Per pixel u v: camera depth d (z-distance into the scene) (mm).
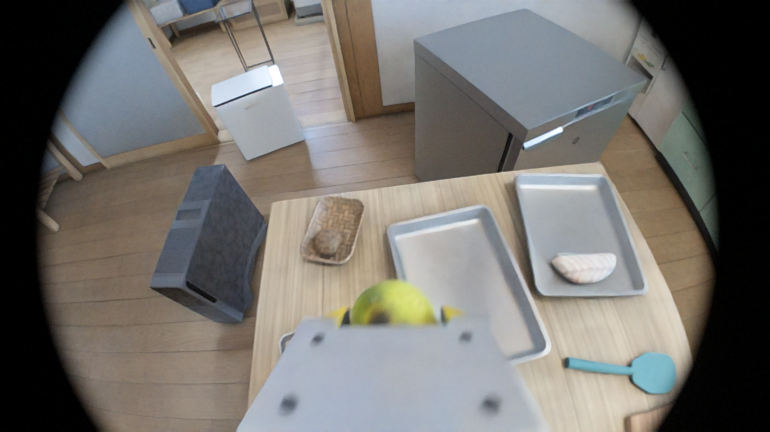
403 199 650
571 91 875
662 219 1461
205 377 1308
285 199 1816
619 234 536
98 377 1336
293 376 116
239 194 1469
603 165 1694
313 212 624
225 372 1313
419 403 99
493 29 1122
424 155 1552
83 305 1576
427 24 1624
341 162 1928
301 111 2266
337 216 641
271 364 498
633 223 558
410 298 195
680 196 1519
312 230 616
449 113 1149
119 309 1539
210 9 3093
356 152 1961
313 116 2215
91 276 1682
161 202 1937
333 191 1807
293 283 574
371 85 1926
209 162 2085
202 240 1163
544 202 603
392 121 2085
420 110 1368
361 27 1606
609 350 446
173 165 2125
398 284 205
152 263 1679
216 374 1312
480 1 1521
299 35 3008
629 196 1561
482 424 88
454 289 530
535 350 456
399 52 1760
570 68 942
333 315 188
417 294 203
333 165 1922
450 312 184
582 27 1633
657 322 454
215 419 1208
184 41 3443
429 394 103
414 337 139
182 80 1825
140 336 1442
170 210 1886
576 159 1127
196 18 3447
